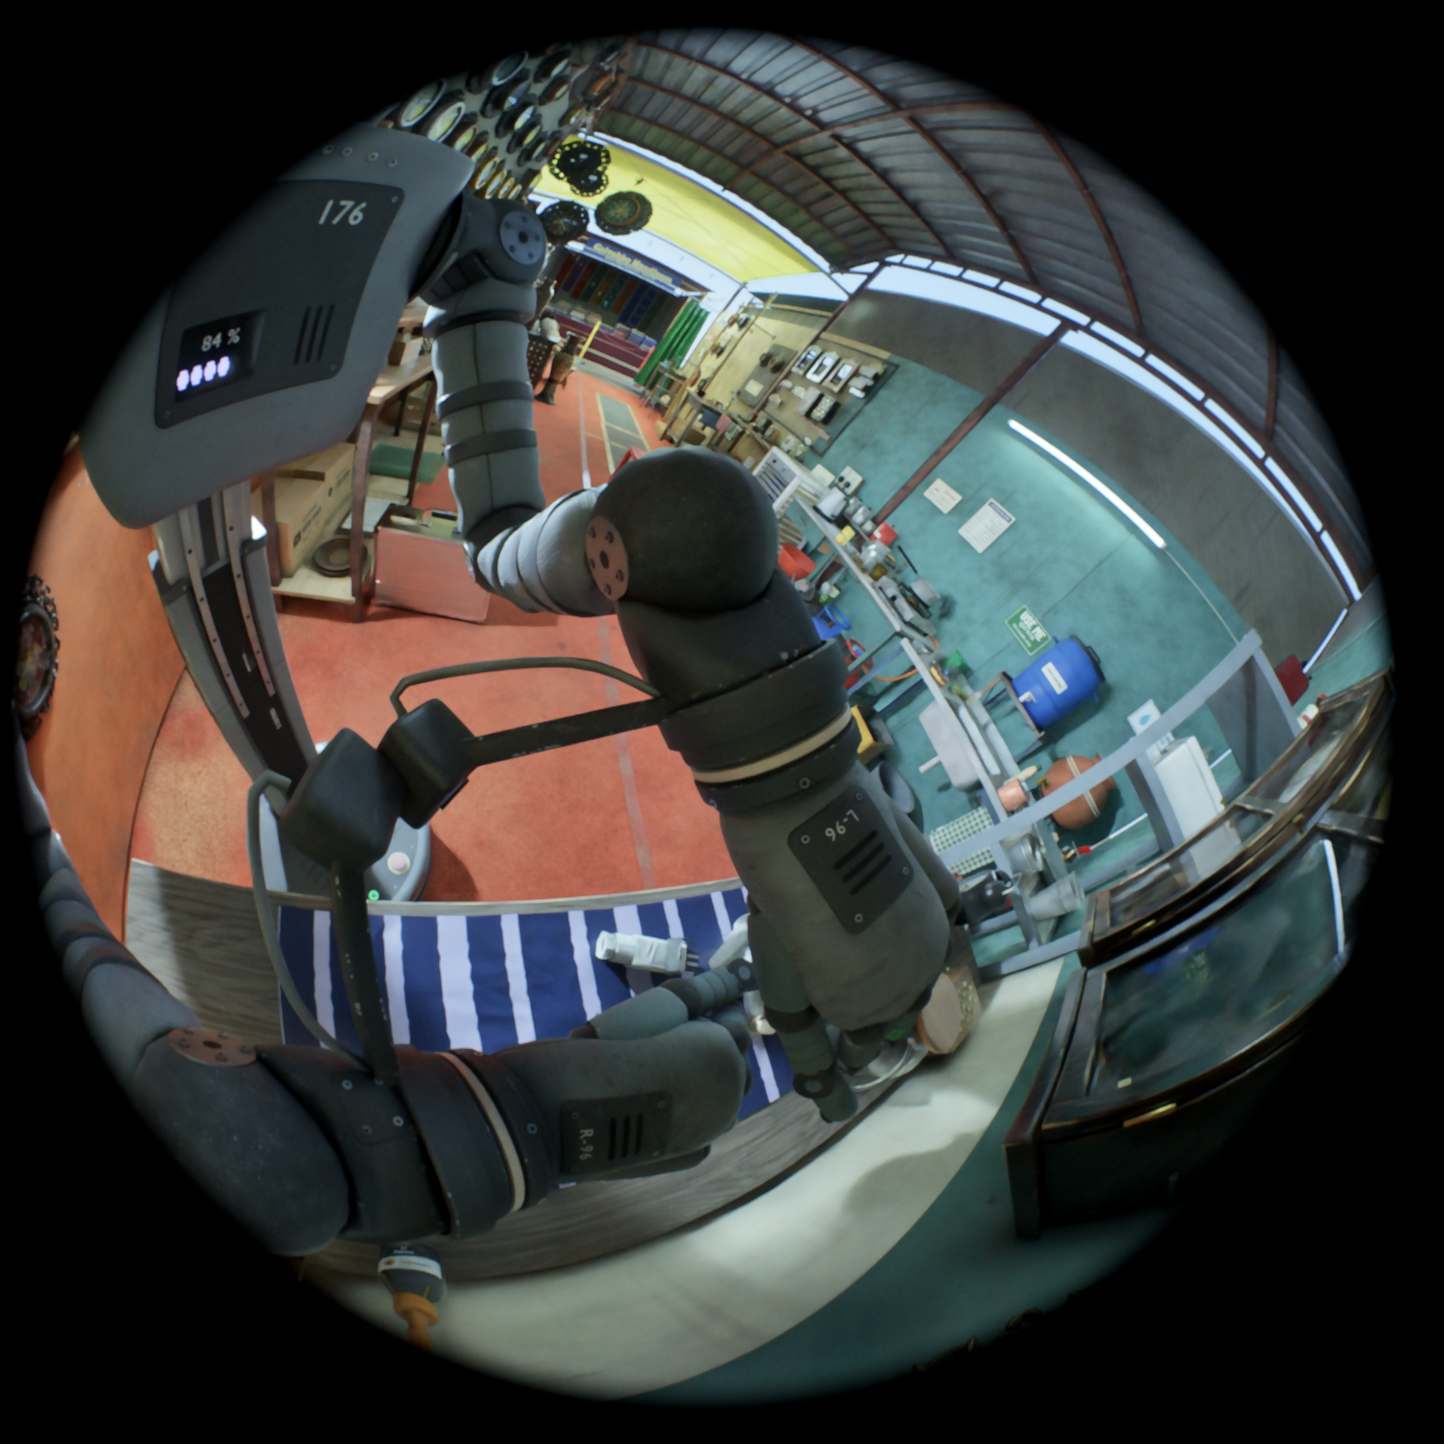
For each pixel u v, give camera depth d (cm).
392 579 108.5
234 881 48.9
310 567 91.6
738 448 386.3
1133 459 100.8
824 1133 27.8
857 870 11.4
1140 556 107.5
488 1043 21.4
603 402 439.7
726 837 13.1
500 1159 5.3
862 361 247.6
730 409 409.7
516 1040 22.7
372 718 95.7
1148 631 107.7
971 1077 30.0
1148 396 79.1
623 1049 10.8
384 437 147.5
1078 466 126.0
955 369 182.2
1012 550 166.3
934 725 157.6
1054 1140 7.9
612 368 689.4
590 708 146.1
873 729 214.3
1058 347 115.9
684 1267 11.5
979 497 180.2
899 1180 17.5
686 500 9.5
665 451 10.2
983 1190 10.7
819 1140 27.1
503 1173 5.0
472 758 9.3
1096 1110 7.0
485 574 26.8
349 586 98.9
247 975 12.6
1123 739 117.8
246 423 8.0
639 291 665.1
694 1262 12.1
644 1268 11.3
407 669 110.8
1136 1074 10.7
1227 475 53.5
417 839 70.6
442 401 20.0
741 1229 16.2
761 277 370.9
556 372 305.3
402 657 111.7
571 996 27.2
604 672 11.3
